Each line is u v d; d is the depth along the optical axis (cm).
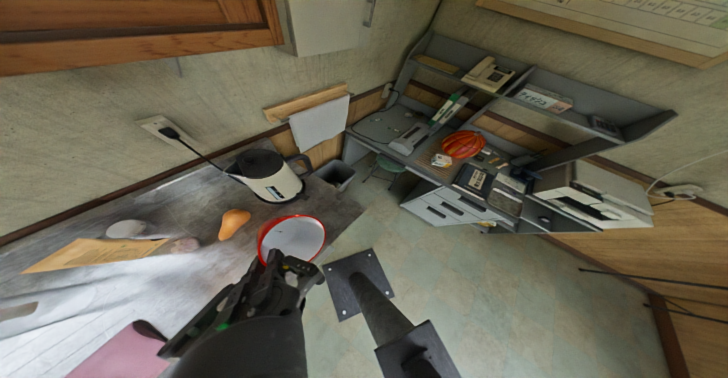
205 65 32.8
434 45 84.1
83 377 27.4
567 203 79.1
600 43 59.0
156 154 38.6
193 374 6.8
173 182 43.5
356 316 96.3
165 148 39.0
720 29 46.2
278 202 51.5
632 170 80.3
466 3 68.9
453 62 85.2
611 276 136.6
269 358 7.5
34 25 9.1
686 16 47.3
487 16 68.5
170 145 39.2
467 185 80.3
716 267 92.7
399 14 60.6
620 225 73.2
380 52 69.5
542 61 69.7
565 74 69.0
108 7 10.1
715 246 85.7
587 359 101.1
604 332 111.3
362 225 129.7
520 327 105.6
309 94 57.7
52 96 23.5
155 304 35.2
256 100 46.2
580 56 63.5
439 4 73.7
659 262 108.4
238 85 39.9
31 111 23.3
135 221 39.2
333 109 65.2
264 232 18.9
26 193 28.8
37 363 28.7
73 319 32.2
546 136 88.8
